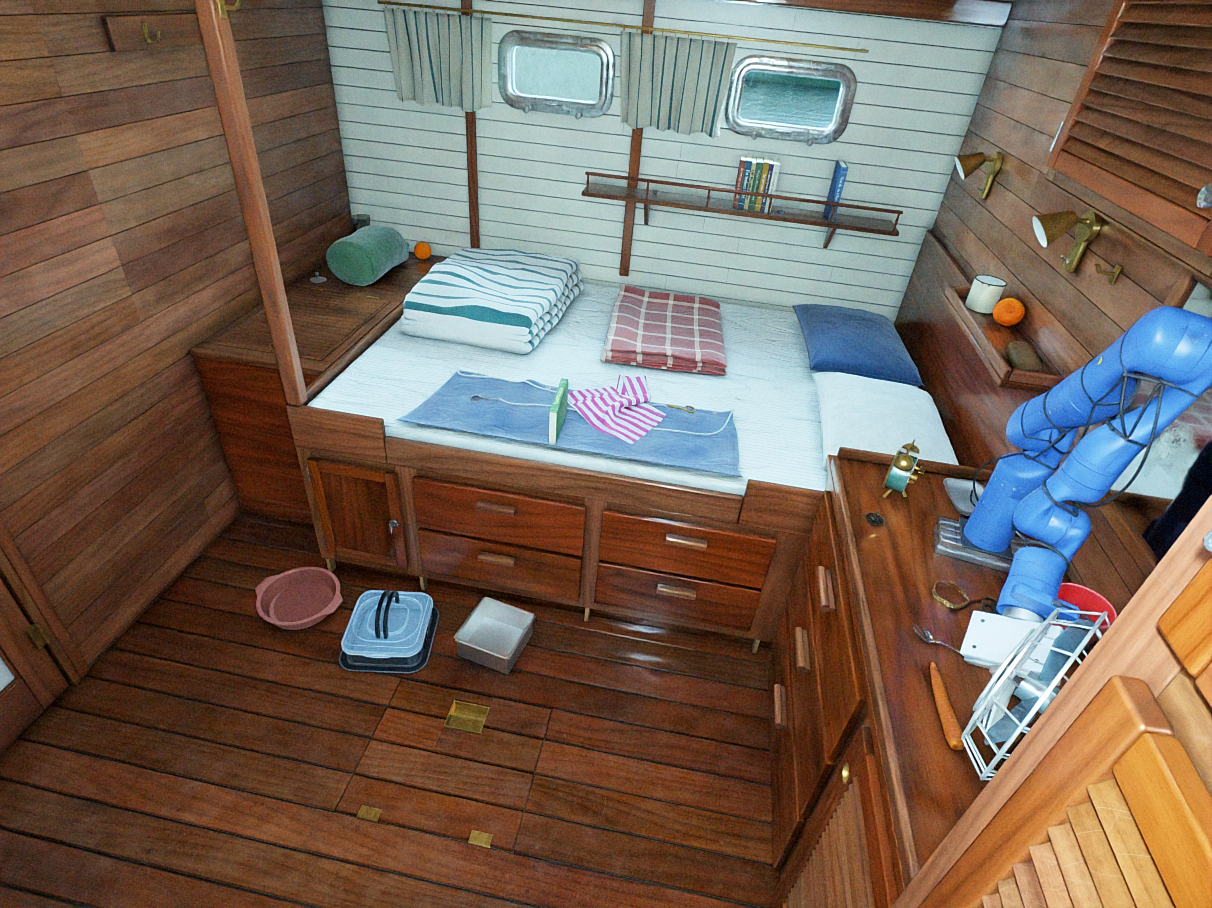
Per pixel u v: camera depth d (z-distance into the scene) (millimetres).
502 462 1975
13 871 1578
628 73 2517
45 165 1650
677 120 2575
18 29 1532
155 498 2193
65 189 1712
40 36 1584
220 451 2475
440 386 2215
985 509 1393
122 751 1837
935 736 1095
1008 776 492
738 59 2499
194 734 1894
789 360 2585
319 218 2859
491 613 2308
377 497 2130
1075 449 1002
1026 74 2063
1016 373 1563
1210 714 328
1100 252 1526
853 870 1099
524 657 2202
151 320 2058
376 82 2763
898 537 1505
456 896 1614
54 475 1815
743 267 2936
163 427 2180
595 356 2477
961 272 2290
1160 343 862
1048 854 410
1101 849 366
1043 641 951
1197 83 903
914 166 2599
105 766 1799
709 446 2029
